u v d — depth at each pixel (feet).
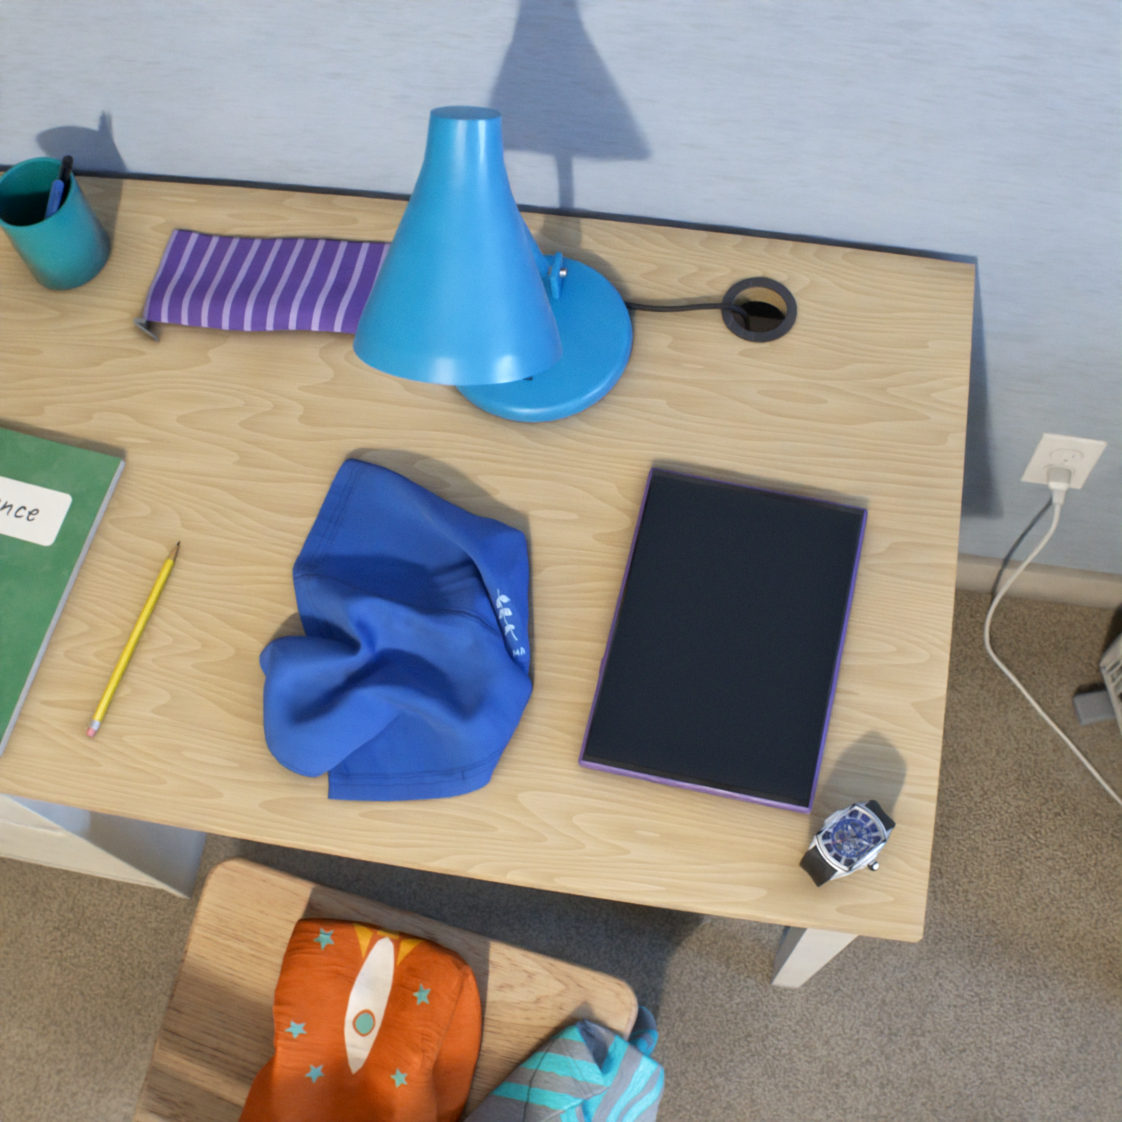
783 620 3.671
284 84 3.916
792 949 4.665
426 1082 4.087
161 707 3.726
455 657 3.664
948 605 3.704
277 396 4.048
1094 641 6.187
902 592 3.725
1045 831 5.895
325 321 4.078
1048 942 5.725
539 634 3.741
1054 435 4.991
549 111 3.859
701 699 3.608
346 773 3.625
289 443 3.990
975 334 4.512
